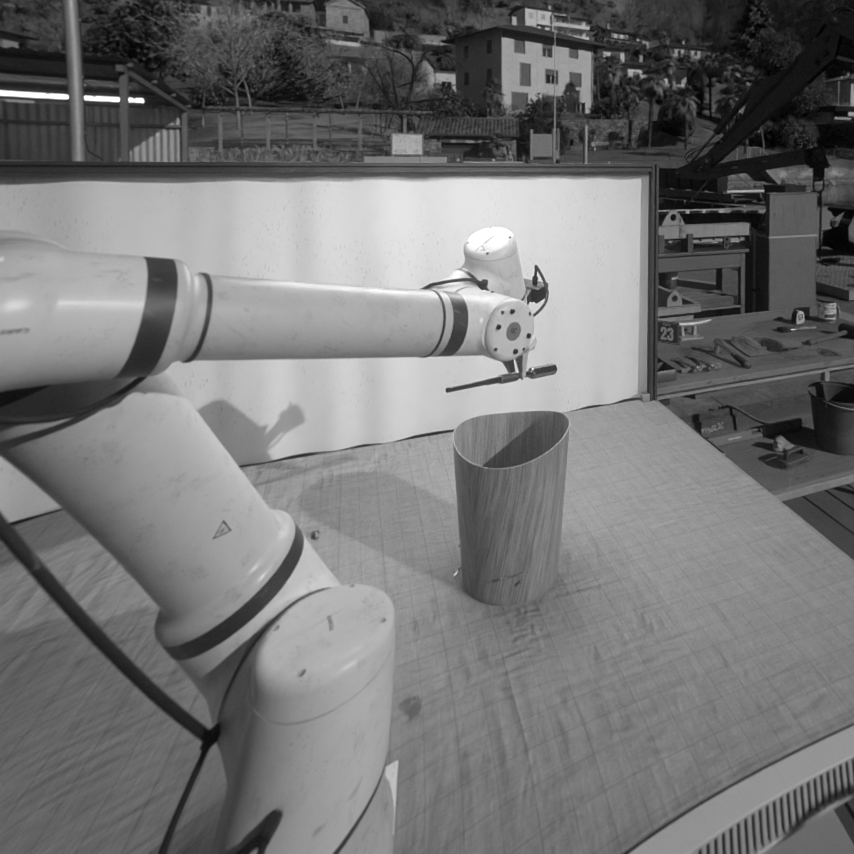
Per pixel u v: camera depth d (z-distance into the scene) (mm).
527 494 1259
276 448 1863
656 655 1151
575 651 1158
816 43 9197
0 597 1432
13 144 7826
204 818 974
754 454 3065
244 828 755
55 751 1110
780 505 1647
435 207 2026
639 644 1176
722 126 10069
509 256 1158
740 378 2587
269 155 32735
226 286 730
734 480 1770
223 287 726
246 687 816
